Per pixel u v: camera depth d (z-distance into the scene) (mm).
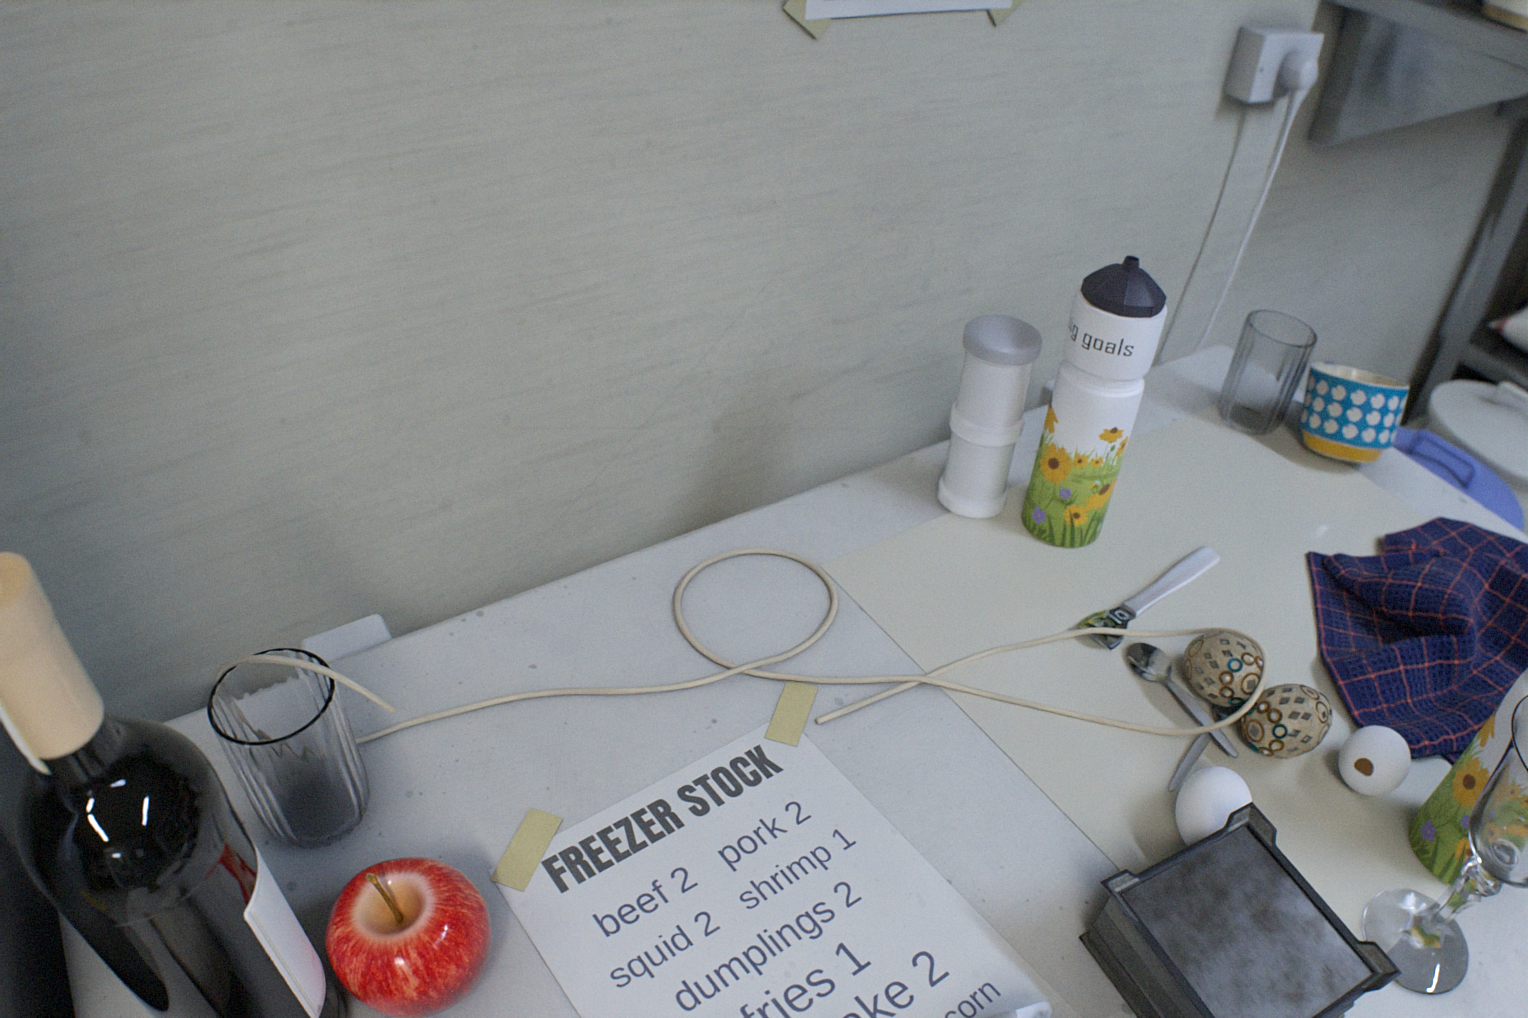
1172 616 701
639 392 829
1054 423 707
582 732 604
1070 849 552
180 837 311
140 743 316
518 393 765
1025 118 879
